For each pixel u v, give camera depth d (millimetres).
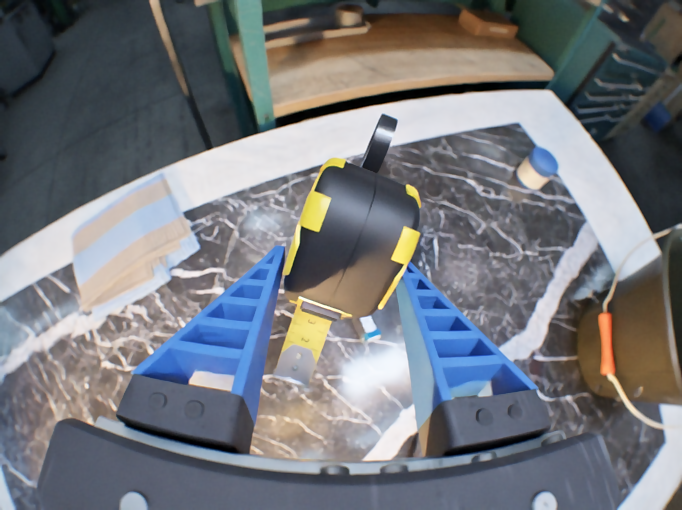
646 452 334
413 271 113
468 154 570
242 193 492
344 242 89
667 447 331
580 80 756
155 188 470
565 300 463
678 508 384
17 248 408
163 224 443
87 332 374
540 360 418
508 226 511
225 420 53
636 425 363
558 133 653
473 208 518
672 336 201
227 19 623
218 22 656
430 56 686
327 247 90
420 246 479
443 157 559
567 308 457
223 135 1423
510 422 56
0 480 204
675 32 1229
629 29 636
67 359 349
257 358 75
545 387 400
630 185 1644
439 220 501
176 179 496
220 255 447
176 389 57
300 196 497
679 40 1239
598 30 572
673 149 2179
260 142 539
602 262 504
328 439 359
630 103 1069
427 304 102
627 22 559
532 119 657
